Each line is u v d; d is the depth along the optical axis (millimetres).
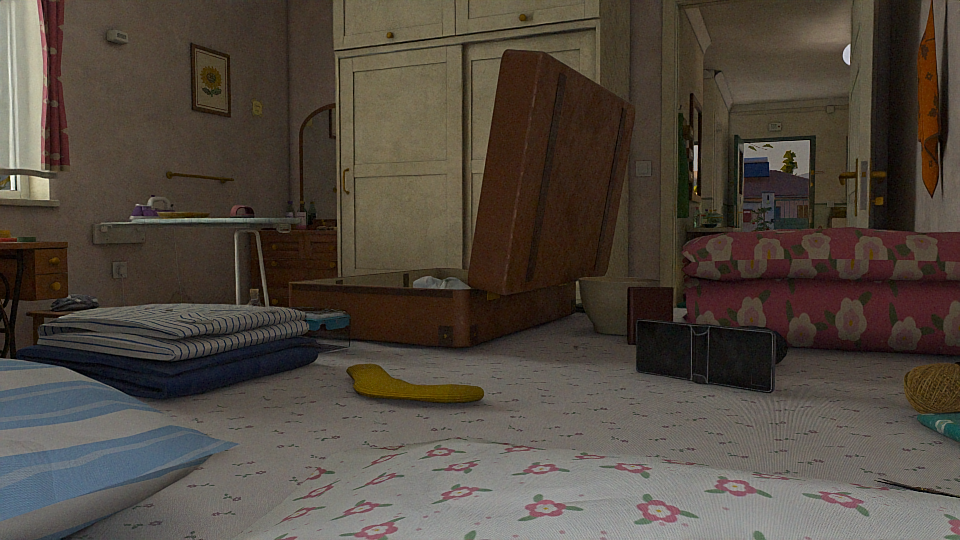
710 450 663
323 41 4767
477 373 1003
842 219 9081
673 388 915
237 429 734
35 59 3304
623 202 3839
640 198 3957
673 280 3904
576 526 231
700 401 847
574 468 284
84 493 402
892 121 3339
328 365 1067
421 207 3732
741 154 9511
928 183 2286
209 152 4228
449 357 1143
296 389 909
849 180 3376
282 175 4851
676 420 764
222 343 930
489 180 1143
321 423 752
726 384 914
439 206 3689
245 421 758
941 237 1099
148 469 437
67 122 3385
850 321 1130
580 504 247
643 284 1328
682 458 636
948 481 572
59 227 3356
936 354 1138
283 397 871
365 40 3785
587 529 229
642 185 3950
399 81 3753
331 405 820
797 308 1156
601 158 1447
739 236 1203
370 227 3865
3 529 369
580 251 1444
